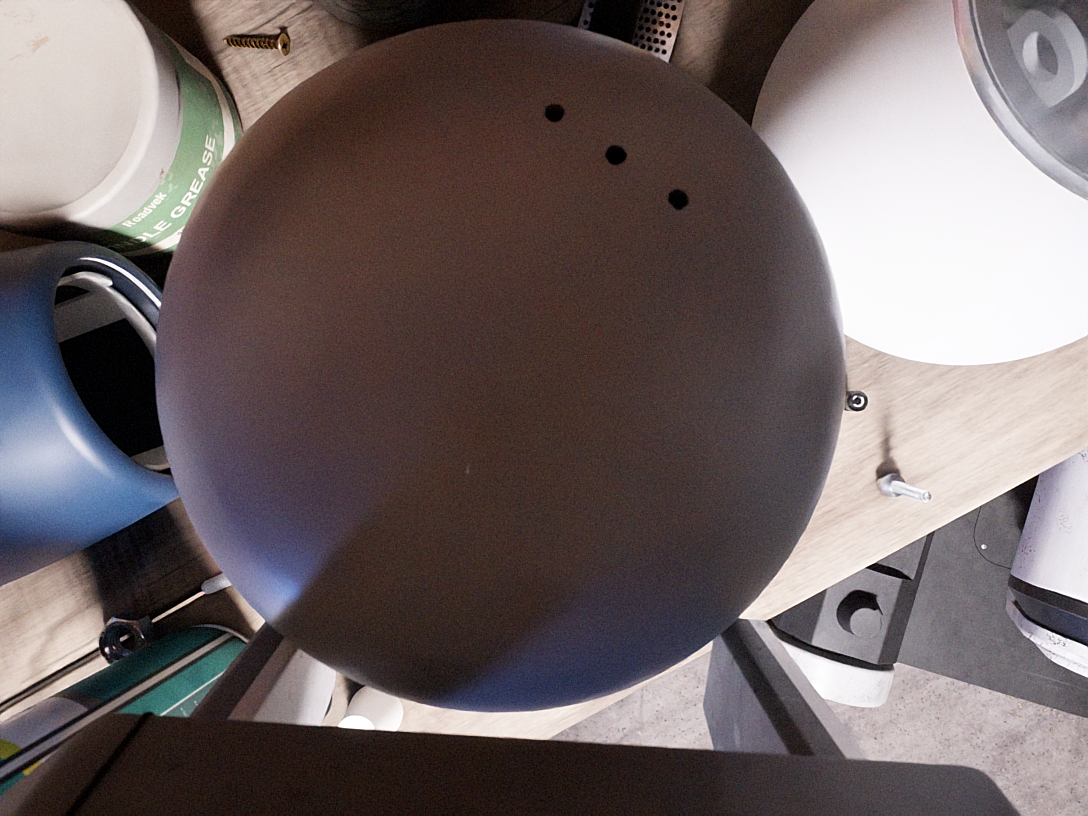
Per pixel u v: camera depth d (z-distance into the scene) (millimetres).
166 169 300
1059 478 565
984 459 327
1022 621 594
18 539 265
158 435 329
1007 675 972
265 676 108
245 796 69
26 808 66
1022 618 597
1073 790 1129
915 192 200
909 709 1146
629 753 80
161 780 70
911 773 81
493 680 99
